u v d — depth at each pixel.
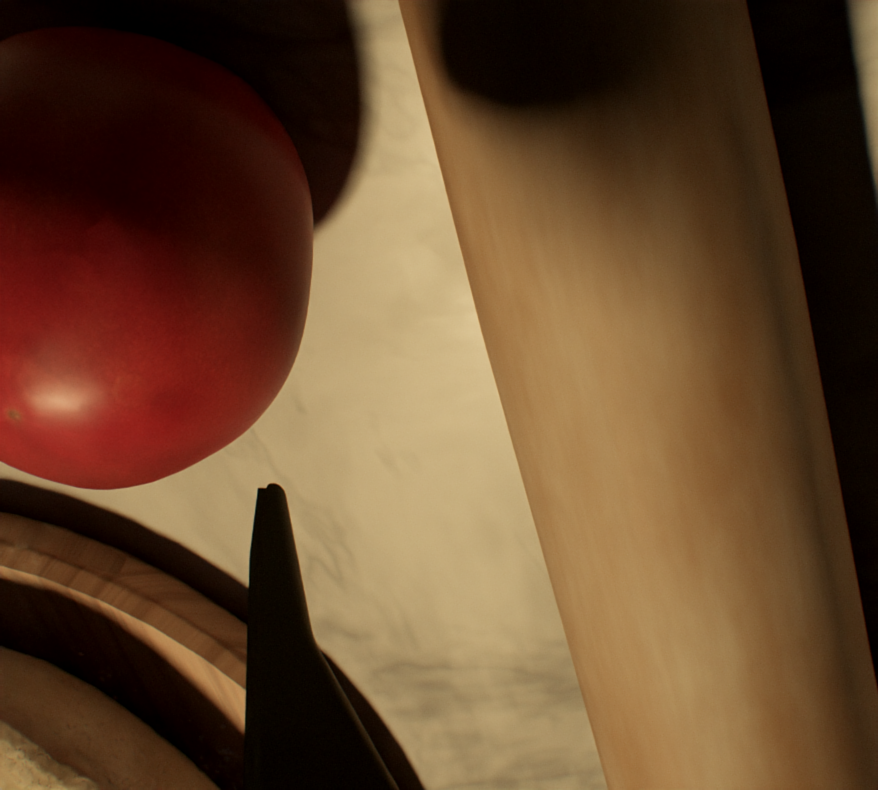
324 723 0.206
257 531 0.235
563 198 0.258
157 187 0.283
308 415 0.352
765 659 0.296
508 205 0.263
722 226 0.264
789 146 0.297
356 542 0.366
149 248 0.282
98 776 0.370
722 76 0.258
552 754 0.381
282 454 0.359
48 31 0.302
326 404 0.350
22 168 0.283
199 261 0.285
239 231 0.290
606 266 0.262
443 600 0.367
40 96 0.288
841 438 0.323
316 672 0.213
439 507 0.355
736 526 0.284
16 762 0.369
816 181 0.299
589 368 0.271
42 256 0.281
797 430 0.285
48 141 0.284
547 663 0.369
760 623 0.293
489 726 0.382
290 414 0.353
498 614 0.365
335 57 0.311
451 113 0.261
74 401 0.286
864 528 0.331
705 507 0.281
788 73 0.291
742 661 0.295
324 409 0.350
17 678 0.375
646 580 0.289
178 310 0.284
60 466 0.299
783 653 0.297
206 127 0.290
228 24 0.313
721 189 0.263
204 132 0.289
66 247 0.280
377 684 0.384
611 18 0.247
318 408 0.351
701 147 0.258
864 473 0.325
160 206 0.283
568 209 0.259
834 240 0.304
